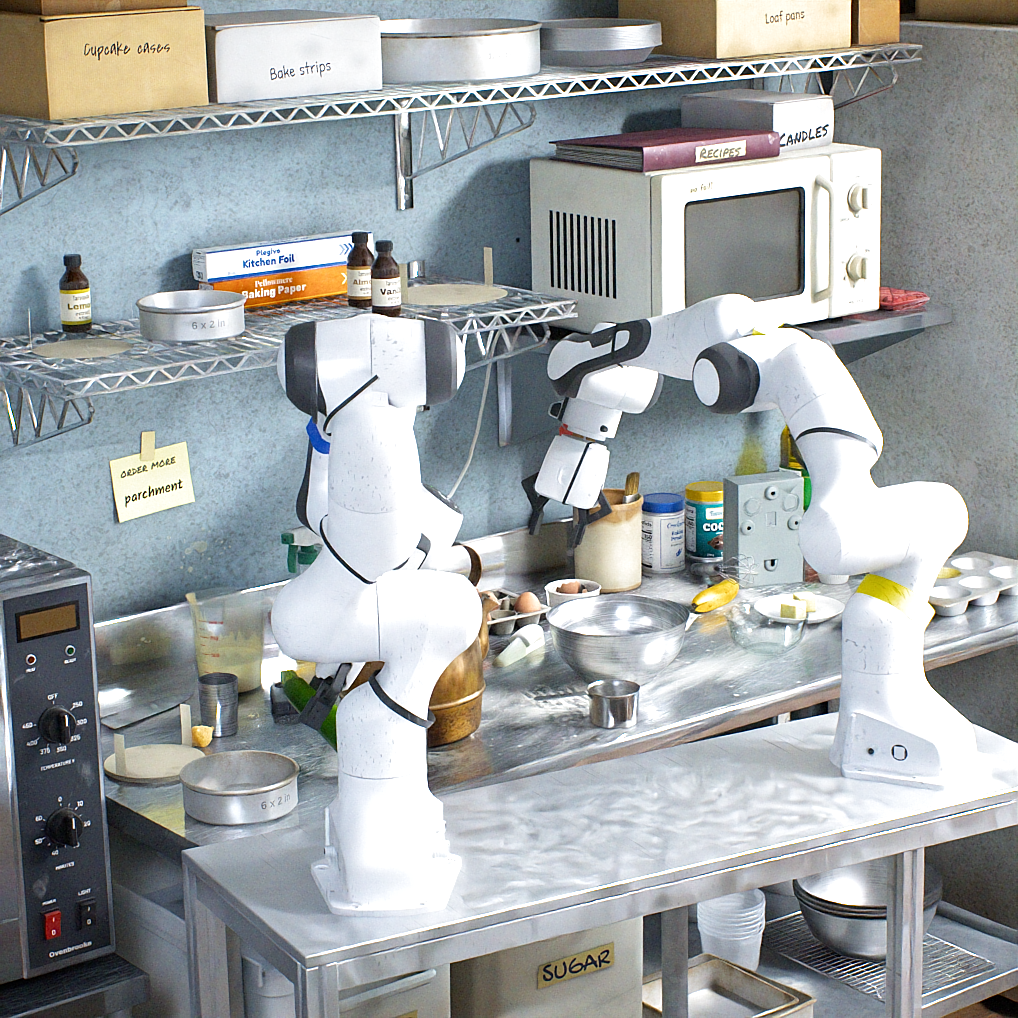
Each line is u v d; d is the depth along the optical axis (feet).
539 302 14.677
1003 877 16.070
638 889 10.727
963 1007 14.827
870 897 15.491
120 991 11.417
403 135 14.258
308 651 10.460
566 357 13.266
